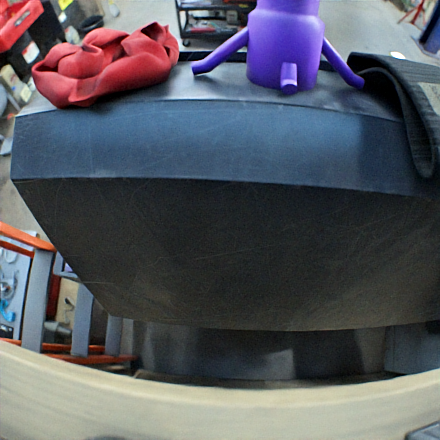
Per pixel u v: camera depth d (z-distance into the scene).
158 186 0.240
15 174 0.241
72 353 0.970
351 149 0.219
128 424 0.113
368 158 0.219
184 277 0.365
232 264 0.330
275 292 0.381
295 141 0.222
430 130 0.147
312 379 1.402
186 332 1.583
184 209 0.261
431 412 0.103
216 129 0.225
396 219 0.246
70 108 0.230
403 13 3.230
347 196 0.230
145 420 0.114
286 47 0.202
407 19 3.133
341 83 0.262
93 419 0.113
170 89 0.238
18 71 2.384
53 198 0.262
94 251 0.336
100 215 0.278
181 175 0.231
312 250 0.297
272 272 0.338
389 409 0.108
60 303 1.423
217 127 0.225
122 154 0.232
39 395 0.117
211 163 0.228
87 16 2.988
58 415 0.113
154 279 0.378
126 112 0.228
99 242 0.318
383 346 1.473
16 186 0.251
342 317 0.454
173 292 0.405
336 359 1.473
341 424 0.109
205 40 2.633
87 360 0.979
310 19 0.185
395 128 0.213
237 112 0.222
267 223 0.267
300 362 1.484
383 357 1.313
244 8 2.064
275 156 0.224
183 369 1.498
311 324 0.484
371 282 0.349
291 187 0.229
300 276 0.342
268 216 0.259
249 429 0.112
